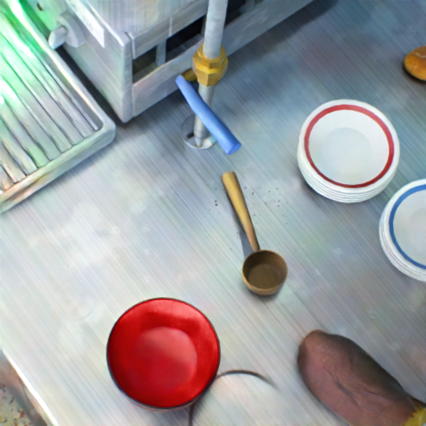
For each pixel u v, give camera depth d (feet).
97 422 3.697
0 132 4.007
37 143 3.921
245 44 4.102
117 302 3.843
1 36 4.140
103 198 3.970
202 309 3.854
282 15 4.106
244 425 3.727
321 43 4.245
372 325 3.876
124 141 4.051
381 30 4.282
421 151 4.117
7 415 6.609
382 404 3.598
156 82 3.848
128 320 3.678
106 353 3.555
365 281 3.929
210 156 4.053
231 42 3.996
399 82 4.210
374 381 3.626
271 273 3.900
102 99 4.103
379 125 3.997
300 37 4.247
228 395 3.758
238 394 3.761
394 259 3.875
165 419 3.716
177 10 3.502
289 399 3.767
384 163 3.954
